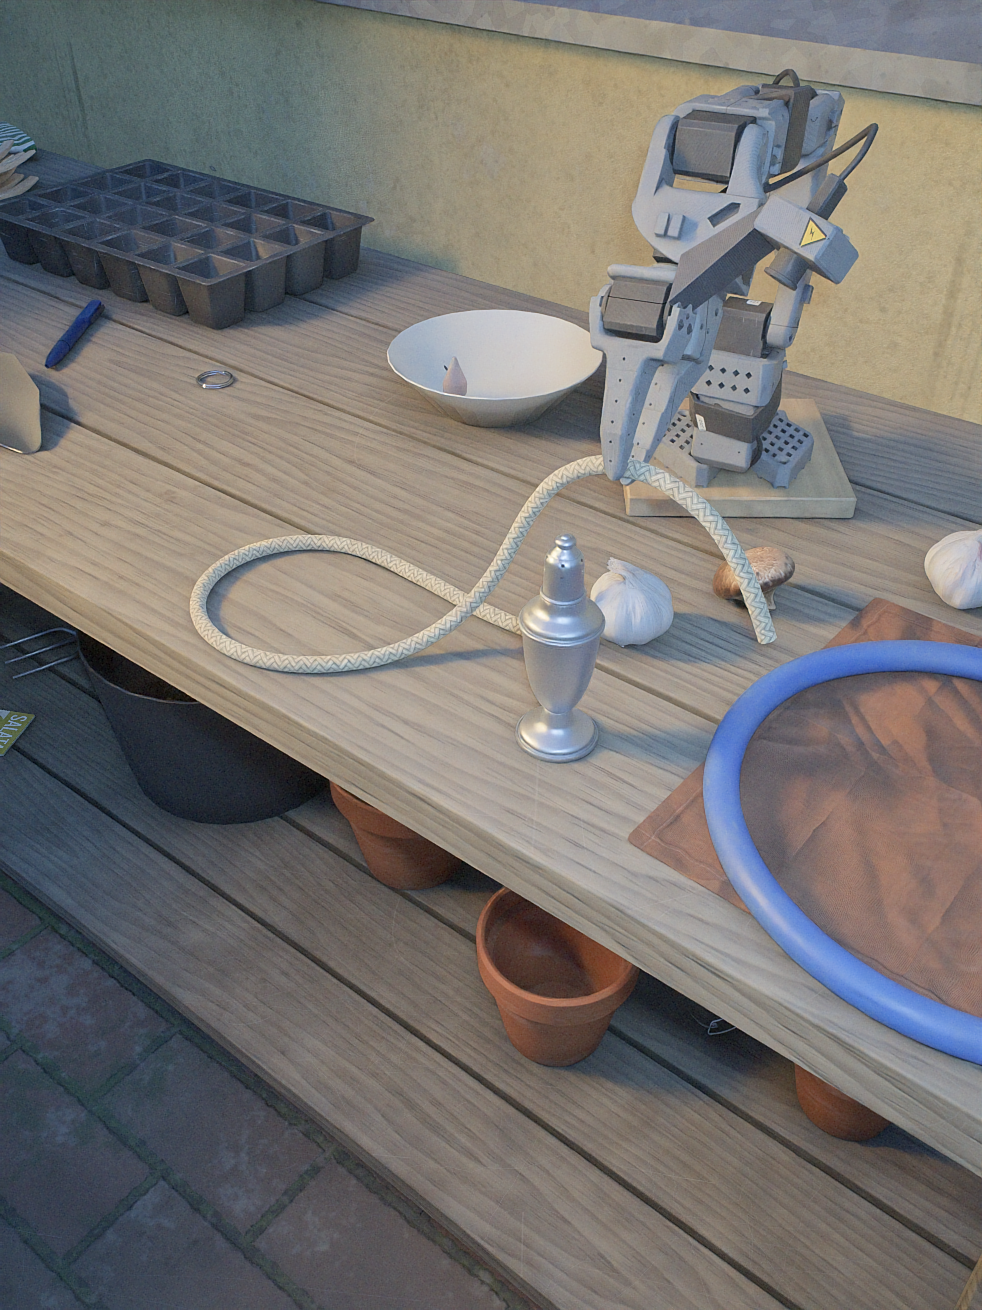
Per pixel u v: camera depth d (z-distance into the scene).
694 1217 0.997
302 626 0.713
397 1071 1.101
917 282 0.933
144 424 0.921
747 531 0.799
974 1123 0.465
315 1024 1.141
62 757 1.441
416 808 0.612
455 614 0.679
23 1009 1.468
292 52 1.220
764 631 0.596
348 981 1.185
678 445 0.824
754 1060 1.111
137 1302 1.199
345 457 0.880
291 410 0.941
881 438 0.904
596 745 0.629
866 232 0.939
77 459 0.877
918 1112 0.482
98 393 0.964
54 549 0.780
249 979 1.182
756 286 1.020
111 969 1.515
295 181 1.306
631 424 0.578
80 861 1.306
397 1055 1.114
